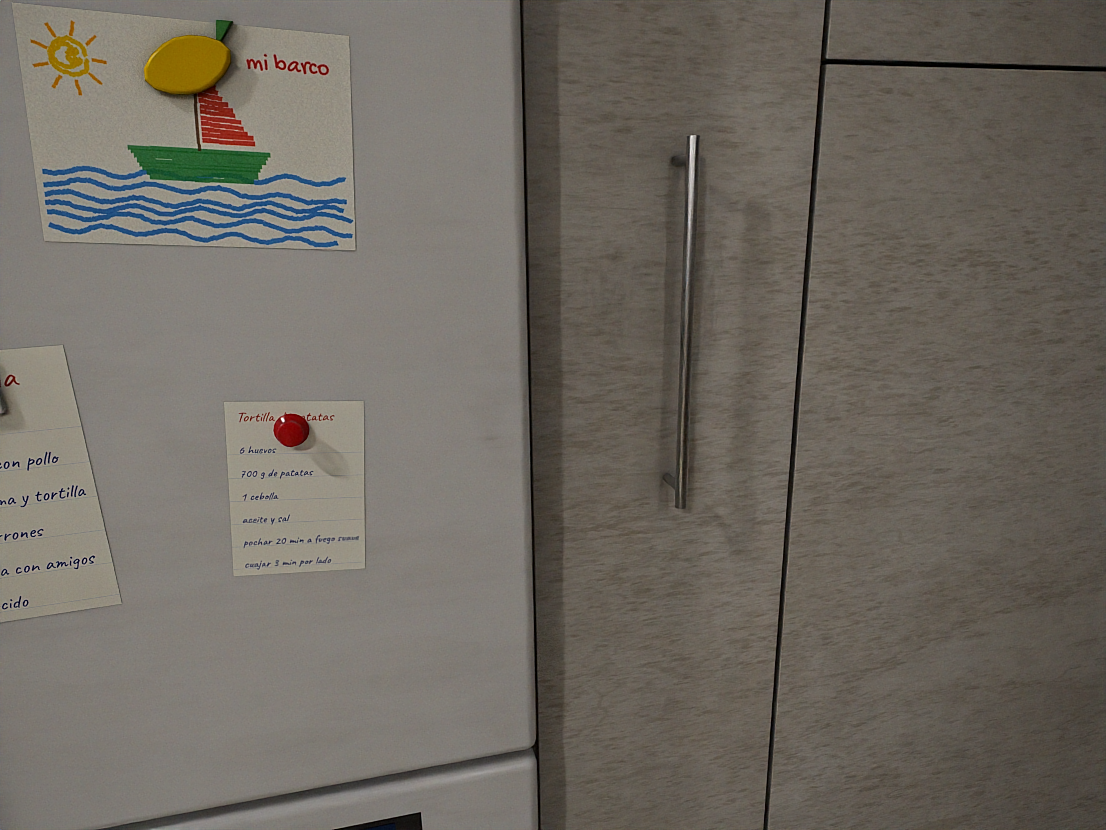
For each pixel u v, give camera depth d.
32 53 0.521
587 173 0.731
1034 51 0.814
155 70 0.533
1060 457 0.970
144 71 0.533
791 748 0.986
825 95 0.770
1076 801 1.153
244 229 0.581
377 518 0.666
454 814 0.766
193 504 0.625
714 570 0.885
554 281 0.750
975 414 0.919
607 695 0.894
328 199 0.590
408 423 0.651
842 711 0.991
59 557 0.609
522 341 0.659
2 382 0.568
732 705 0.944
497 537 0.699
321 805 0.728
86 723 0.650
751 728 0.961
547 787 0.907
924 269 0.850
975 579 0.988
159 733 0.668
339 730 0.711
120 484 0.607
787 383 0.845
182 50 0.534
